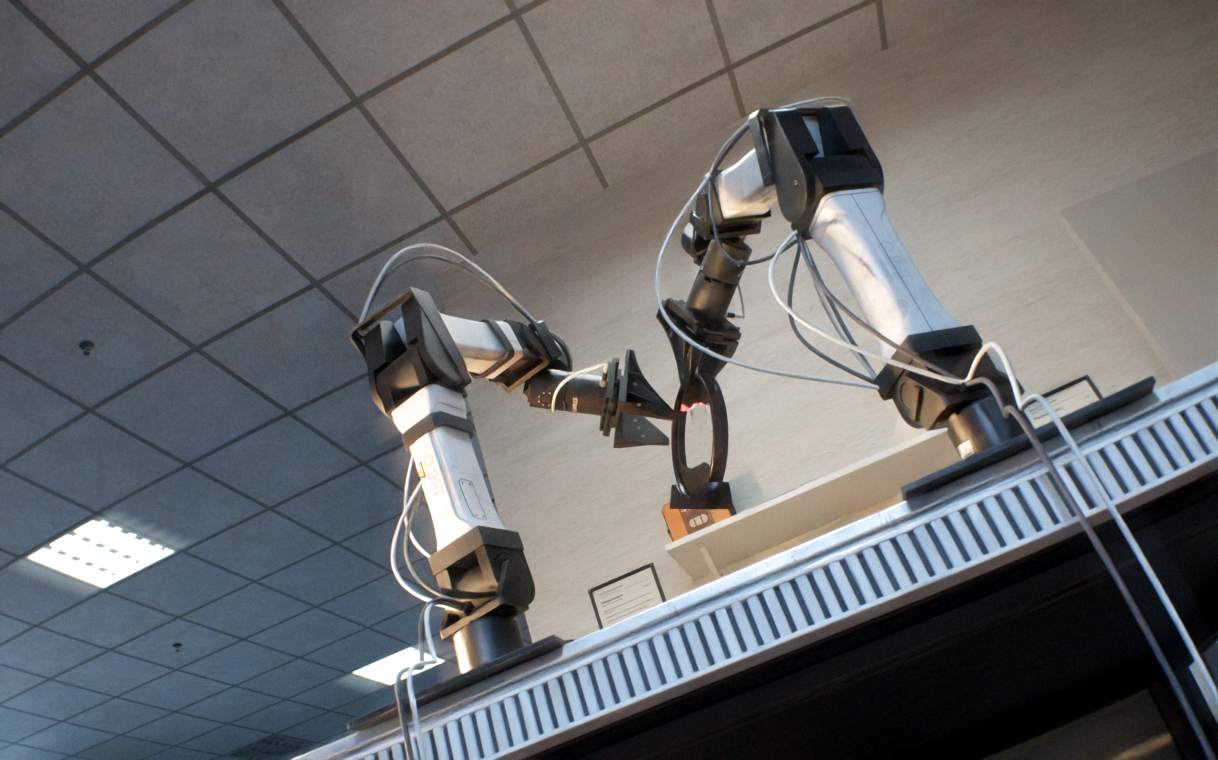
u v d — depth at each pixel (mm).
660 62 3089
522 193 3411
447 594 854
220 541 4860
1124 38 2971
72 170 2726
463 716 665
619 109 3211
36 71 2401
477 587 836
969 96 3094
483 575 835
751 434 2866
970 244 2865
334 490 4763
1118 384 2525
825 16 3108
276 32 2579
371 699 7674
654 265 3273
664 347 3115
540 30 2851
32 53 2353
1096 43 3002
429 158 3151
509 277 3497
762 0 2983
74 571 4742
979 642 886
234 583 5294
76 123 2591
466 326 1075
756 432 2862
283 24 2565
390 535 5350
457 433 925
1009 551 576
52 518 4230
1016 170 2913
